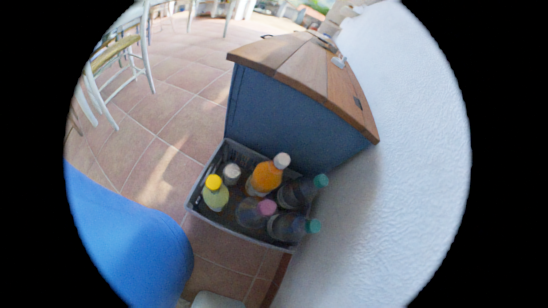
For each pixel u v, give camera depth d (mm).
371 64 443
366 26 542
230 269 408
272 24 2908
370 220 233
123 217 115
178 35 1158
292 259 421
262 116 386
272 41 362
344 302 134
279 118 371
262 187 379
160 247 173
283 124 383
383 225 190
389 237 159
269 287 399
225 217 496
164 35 1113
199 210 466
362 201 289
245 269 425
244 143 526
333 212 381
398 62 247
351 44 805
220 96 784
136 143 485
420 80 156
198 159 576
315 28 2817
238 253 452
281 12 5212
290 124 374
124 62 663
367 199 275
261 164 377
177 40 1064
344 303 131
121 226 95
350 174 391
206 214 476
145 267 91
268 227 406
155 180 463
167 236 241
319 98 267
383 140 294
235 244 467
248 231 497
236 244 468
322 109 298
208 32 1359
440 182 90
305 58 357
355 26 809
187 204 344
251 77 293
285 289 325
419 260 63
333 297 168
